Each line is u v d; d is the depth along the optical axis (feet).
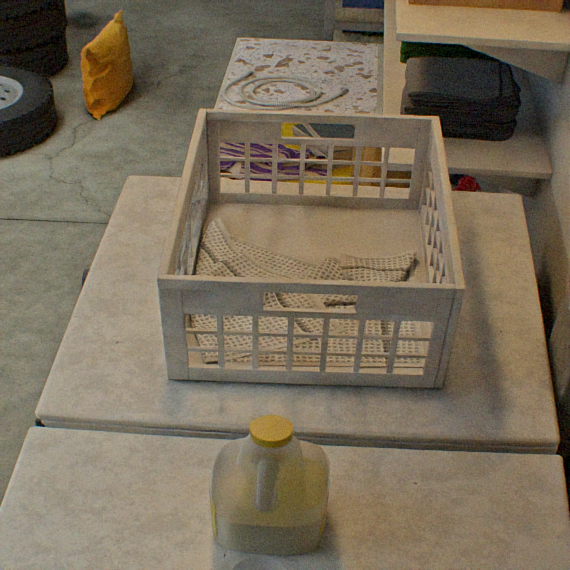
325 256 5.622
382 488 4.347
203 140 5.599
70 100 15.405
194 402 4.751
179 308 4.466
